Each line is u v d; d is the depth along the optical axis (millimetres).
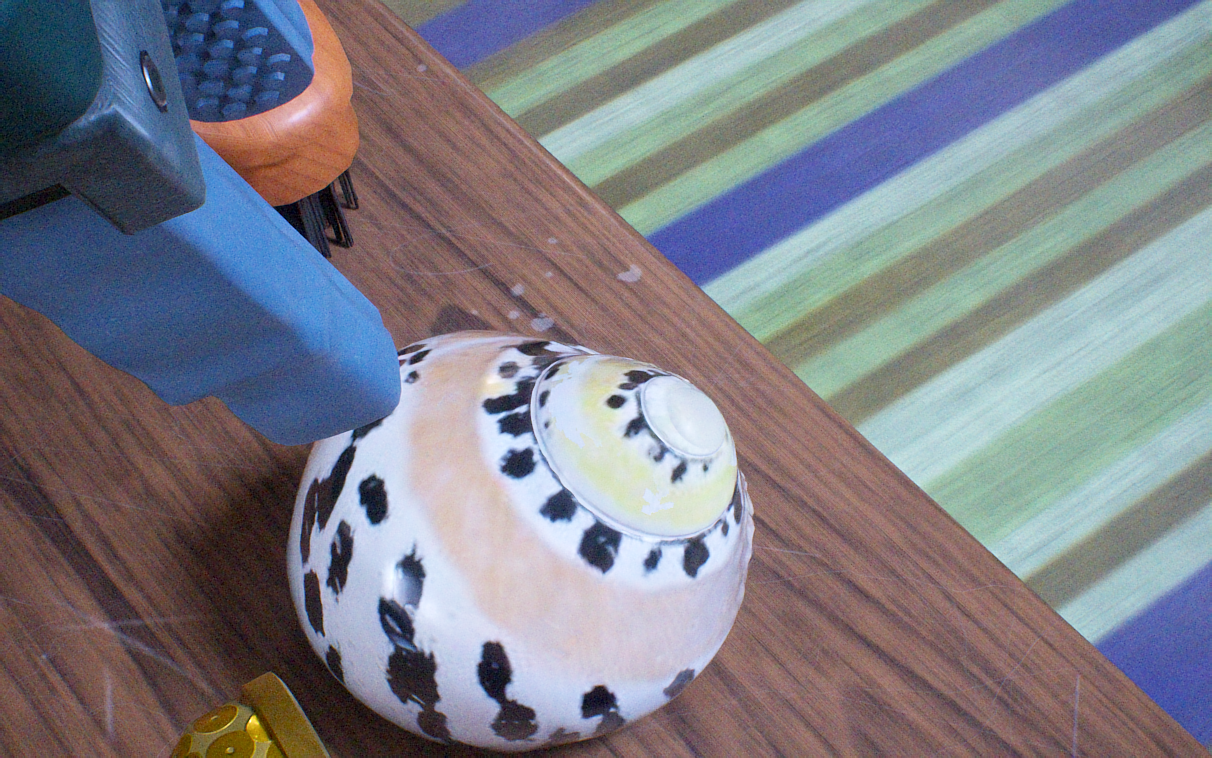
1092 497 1673
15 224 215
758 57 1972
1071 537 1651
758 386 531
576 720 447
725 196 1872
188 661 490
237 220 244
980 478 1687
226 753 314
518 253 560
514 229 564
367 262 559
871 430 1718
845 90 1944
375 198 573
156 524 512
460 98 594
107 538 510
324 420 296
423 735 465
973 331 1775
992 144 1899
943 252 1826
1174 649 1589
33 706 484
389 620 443
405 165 579
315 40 537
